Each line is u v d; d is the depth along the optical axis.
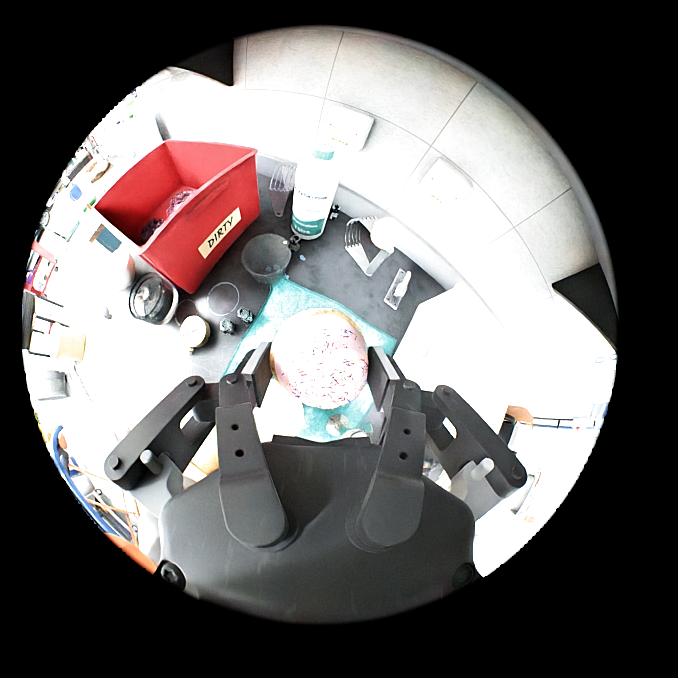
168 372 0.318
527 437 0.840
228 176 0.240
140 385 0.967
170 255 0.234
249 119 0.287
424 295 0.476
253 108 0.249
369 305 0.435
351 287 0.436
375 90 0.144
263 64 0.110
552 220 0.122
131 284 0.329
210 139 0.380
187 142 0.233
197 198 0.214
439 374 0.430
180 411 0.050
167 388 1.025
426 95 0.111
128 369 0.961
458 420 0.051
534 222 0.165
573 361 0.224
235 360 0.354
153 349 0.319
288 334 0.101
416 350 0.338
